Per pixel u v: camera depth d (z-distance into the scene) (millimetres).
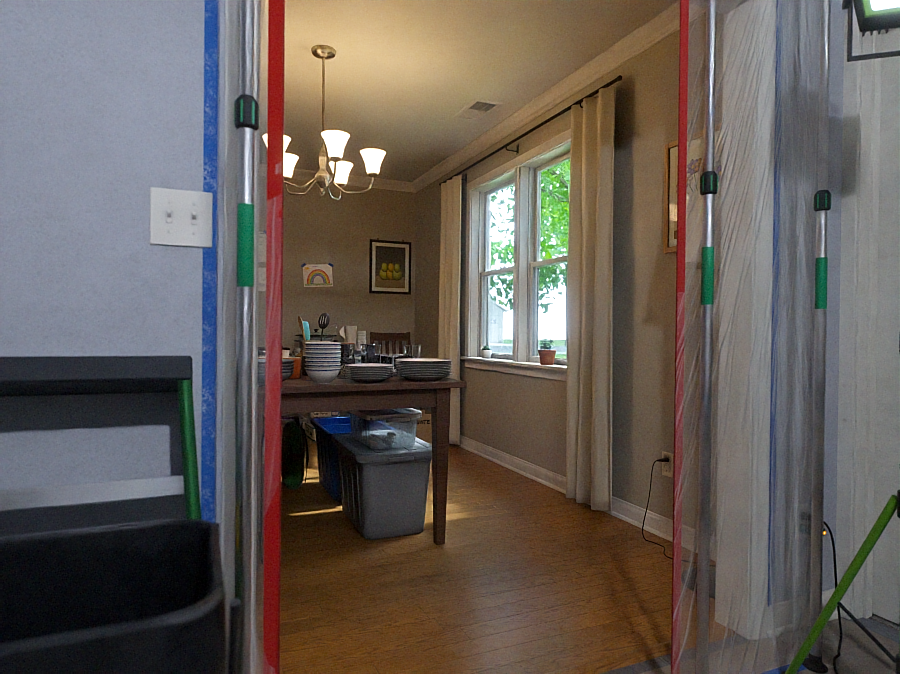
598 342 3061
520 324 4045
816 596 1675
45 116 1081
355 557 2472
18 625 725
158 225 1154
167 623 531
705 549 1493
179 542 795
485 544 2639
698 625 1503
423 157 5023
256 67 1220
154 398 1159
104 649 508
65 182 1095
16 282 1066
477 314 4774
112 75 1124
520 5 2670
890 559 1946
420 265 5827
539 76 3409
